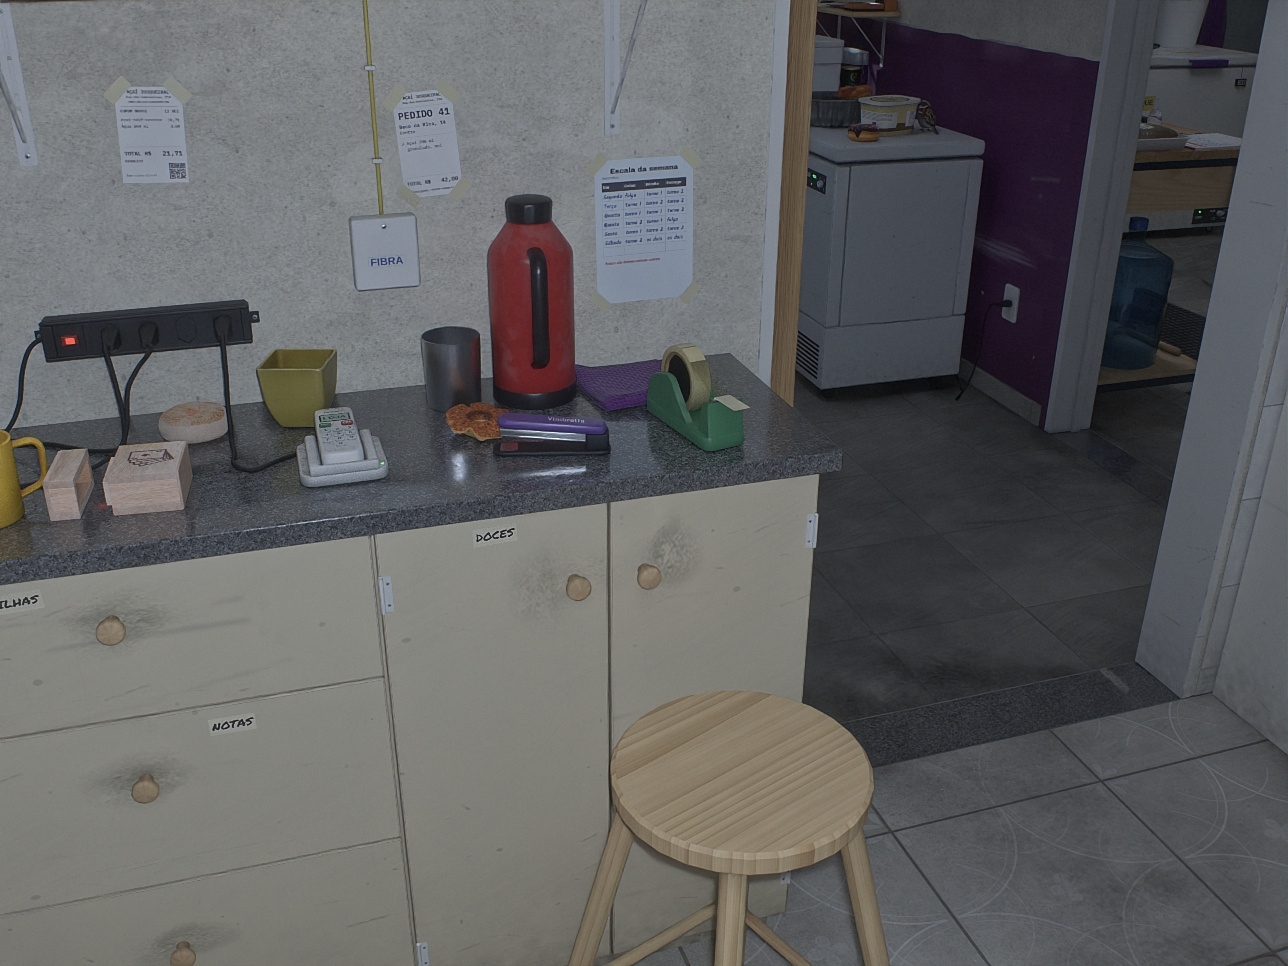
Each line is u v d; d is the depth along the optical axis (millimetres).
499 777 1637
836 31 4963
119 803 1472
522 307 1624
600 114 1704
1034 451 3809
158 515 1386
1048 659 2749
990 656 2759
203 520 1376
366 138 1618
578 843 1729
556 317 1643
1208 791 2336
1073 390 3892
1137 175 3806
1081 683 2665
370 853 1621
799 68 1945
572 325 1679
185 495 1414
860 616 2913
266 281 1653
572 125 1698
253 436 1594
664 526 1556
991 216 4090
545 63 1652
